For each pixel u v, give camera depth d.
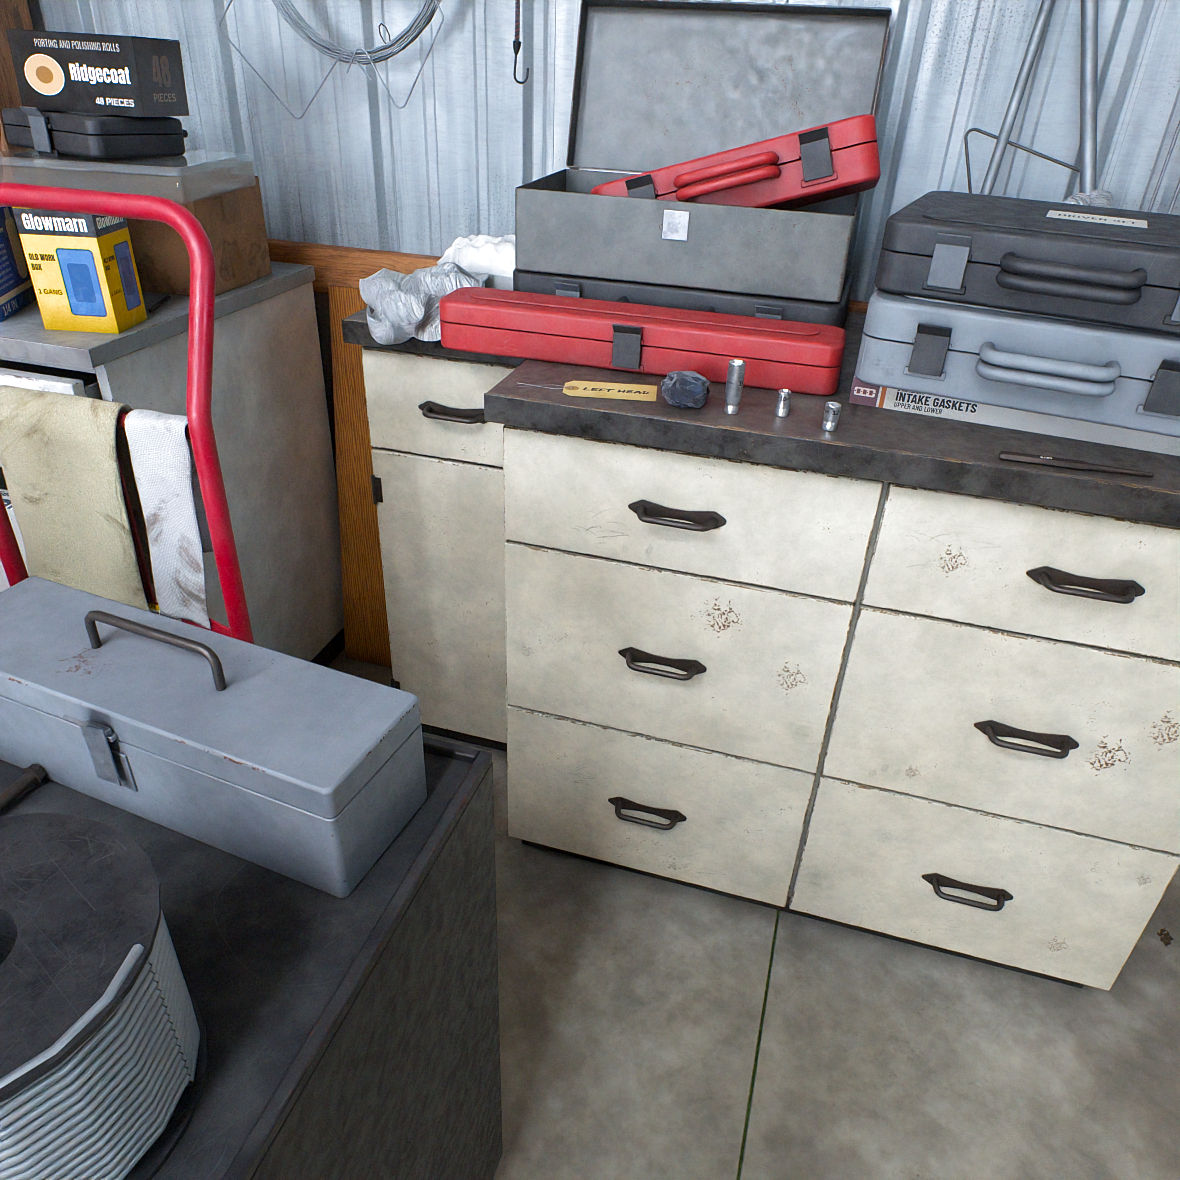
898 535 1.102
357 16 1.597
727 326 1.192
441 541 1.596
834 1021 1.421
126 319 1.362
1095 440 1.075
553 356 1.247
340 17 1.606
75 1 1.730
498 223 1.709
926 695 1.203
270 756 0.641
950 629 1.145
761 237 1.239
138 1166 0.507
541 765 1.479
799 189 1.227
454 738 1.950
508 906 1.585
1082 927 1.322
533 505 1.233
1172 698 1.104
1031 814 1.249
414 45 1.594
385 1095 0.699
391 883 0.687
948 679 1.181
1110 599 1.030
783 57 1.407
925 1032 1.410
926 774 1.267
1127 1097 1.332
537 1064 1.344
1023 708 1.171
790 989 1.466
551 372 1.220
